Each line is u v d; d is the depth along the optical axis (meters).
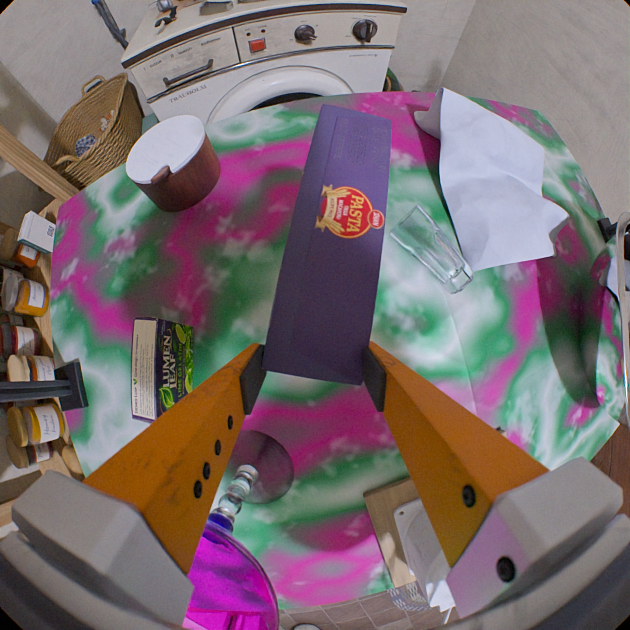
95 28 0.268
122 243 0.270
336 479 0.233
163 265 0.265
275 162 0.288
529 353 0.255
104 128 0.613
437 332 0.258
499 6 0.382
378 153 0.105
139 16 0.333
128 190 0.283
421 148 0.297
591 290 0.214
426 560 0.148
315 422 0.243
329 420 0.243
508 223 0.238
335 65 0.448
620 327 0.151
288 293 0.095
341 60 0.435
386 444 0.240
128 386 0.243
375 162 0.105
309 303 0.095
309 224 0.098
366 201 0.102
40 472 0.301
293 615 0.748
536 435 0.238
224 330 0.255
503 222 0.240
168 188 0.229
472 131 0.236
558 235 0.284
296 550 0.216
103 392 0.240
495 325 0.260
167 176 0.214
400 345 0.256
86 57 0.358
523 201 0.237
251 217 0.275
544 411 0.243
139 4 0.283
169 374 0.198
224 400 0.056
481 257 0.252
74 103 0.471
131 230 0.272
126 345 0.250
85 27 0.235
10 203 0.359
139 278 0.262
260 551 0.214
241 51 0.341
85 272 0.263
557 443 0.235
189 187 0.246
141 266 0.265
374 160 0.105
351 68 0.466
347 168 0.103
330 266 0.097
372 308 0.097
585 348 0.223
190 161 0.218
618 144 0.355
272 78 0.424
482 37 0.615
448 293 0.265
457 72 0.934
